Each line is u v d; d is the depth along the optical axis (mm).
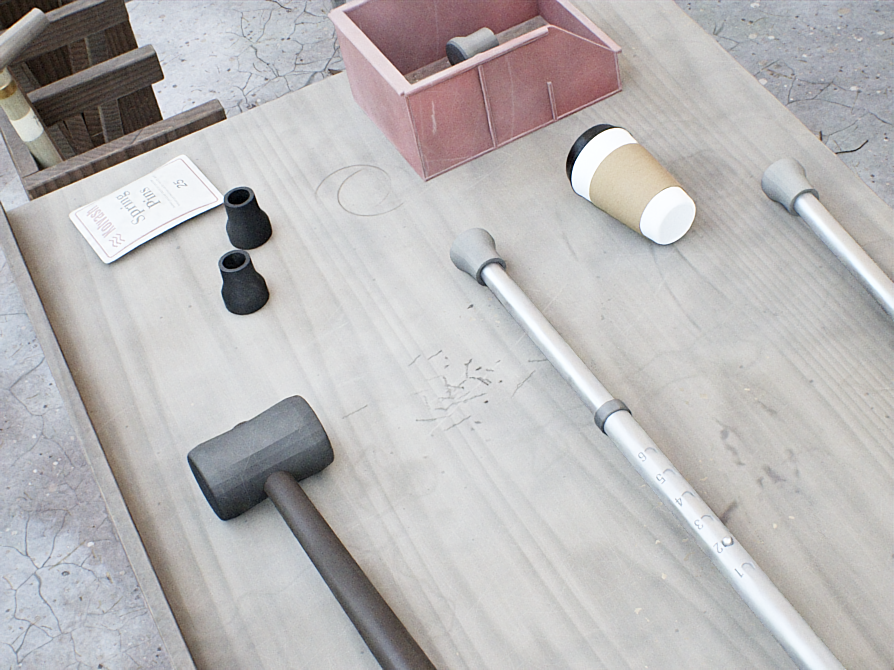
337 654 1234
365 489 1336
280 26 3233
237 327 1485
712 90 1599
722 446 1307
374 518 1315
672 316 1409
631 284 1442
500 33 1707
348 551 1266
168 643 1201
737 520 1257
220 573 1303
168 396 1442
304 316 1481
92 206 1615
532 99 1576
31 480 2535
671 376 1364
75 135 2462
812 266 1421
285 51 3174
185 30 3278
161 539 1335
